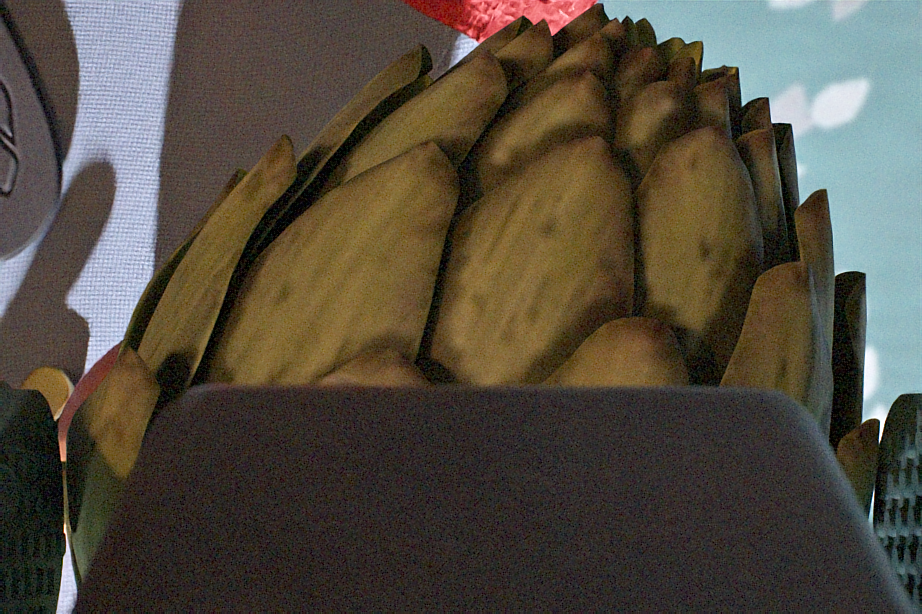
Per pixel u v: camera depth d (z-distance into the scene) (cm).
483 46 18.9
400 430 7.5
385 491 6.9
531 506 6.8
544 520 6.7
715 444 7.4
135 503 6.9
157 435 7.6
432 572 6.3
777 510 6.8
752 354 16.6
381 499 6.8
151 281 20.0
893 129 53.6
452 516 6.7
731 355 16.9
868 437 17.5
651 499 6.9
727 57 54.5
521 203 16.4
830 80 54.0
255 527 6.6
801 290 16.8
